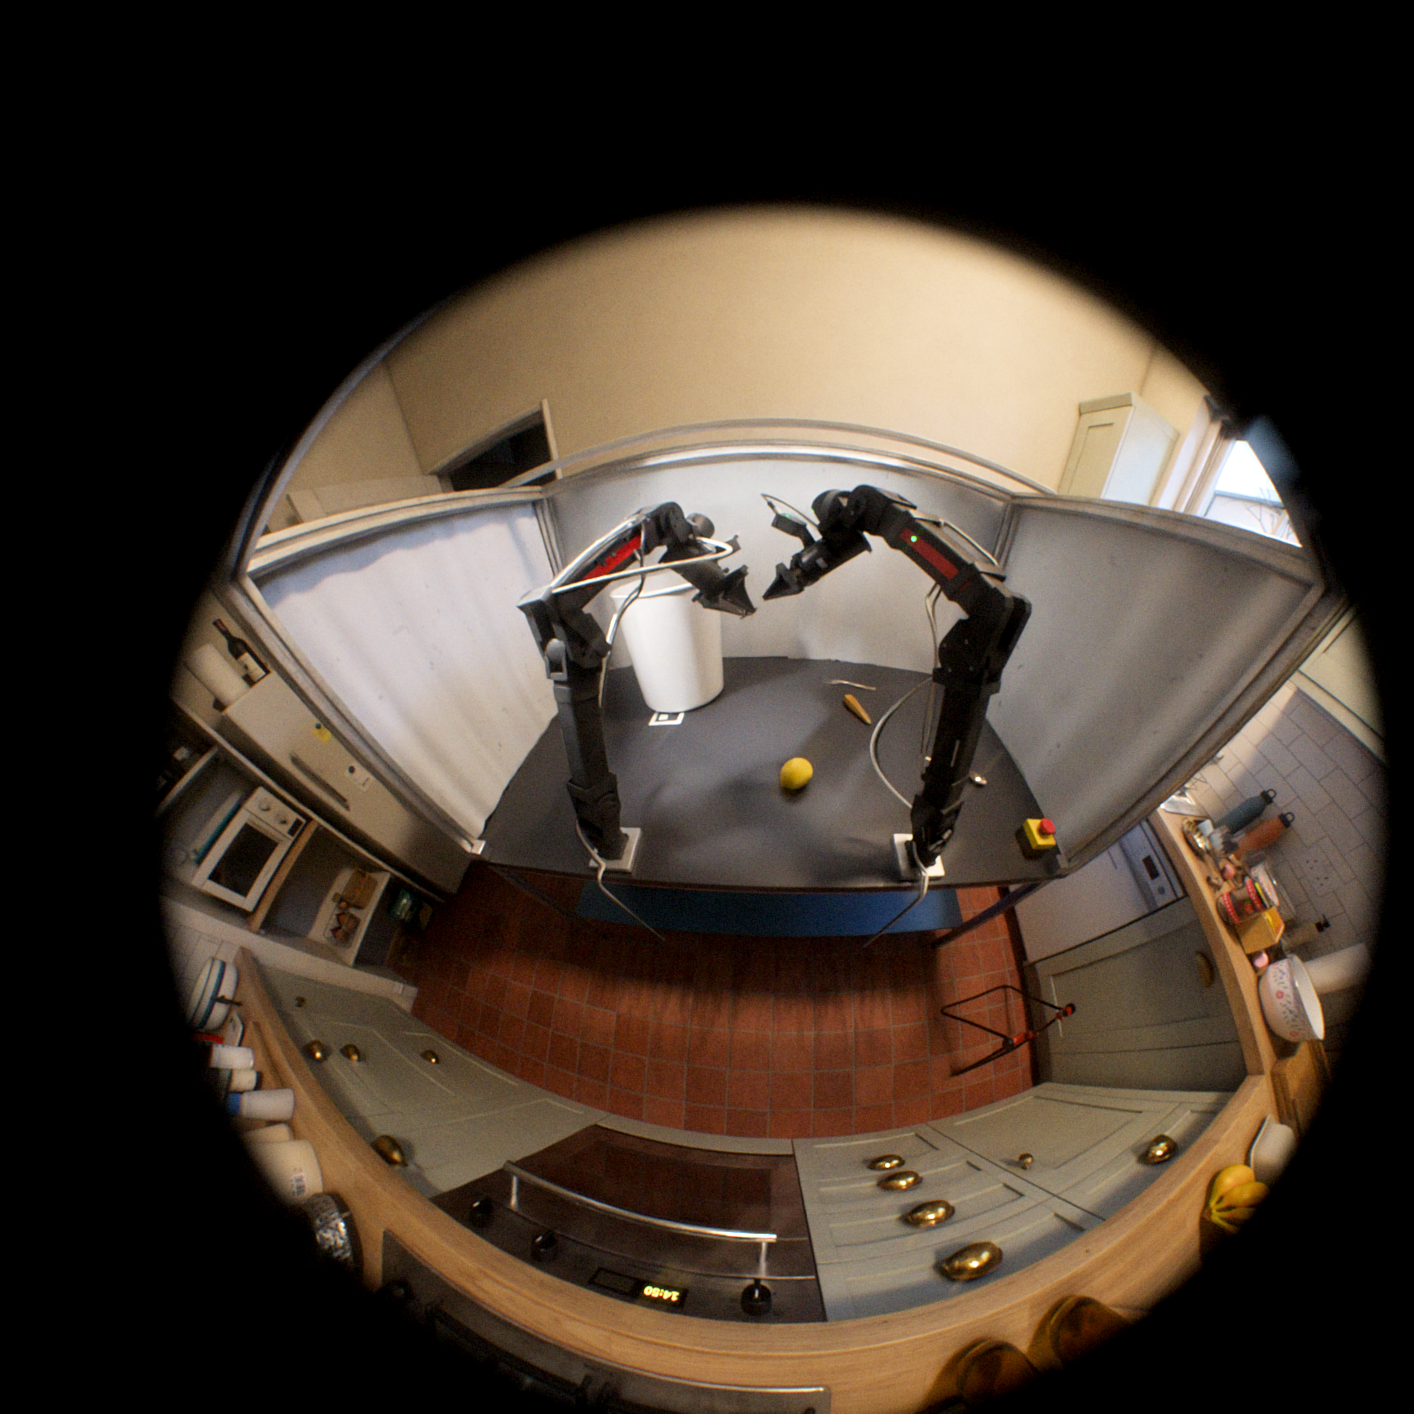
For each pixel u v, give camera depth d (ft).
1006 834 1.907
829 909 3.343
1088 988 2.014
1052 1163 0.754
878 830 1.926
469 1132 0.850
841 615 2.900
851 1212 0.880
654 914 3.271
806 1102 2.620
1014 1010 3.032
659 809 2.014
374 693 0.789
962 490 1.503
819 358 1.122
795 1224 0.805
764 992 3.455
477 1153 0.711
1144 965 1.399
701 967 3.616
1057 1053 2.112
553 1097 1.981
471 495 0.792
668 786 2.135
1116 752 1.269
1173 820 1.345
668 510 0.927
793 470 1.616
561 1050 2.751
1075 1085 1.596
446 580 1.029
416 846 2.902
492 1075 1.872
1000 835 1.902
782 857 1.812
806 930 3.204
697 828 1.926
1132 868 1.771
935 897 3.390
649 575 2.467
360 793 1.874
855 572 2.459
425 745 1.258
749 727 2.525
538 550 1.796
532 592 0.720
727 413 1.812
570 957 3.543
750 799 2.065
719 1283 0.387
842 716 2.644
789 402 1.685
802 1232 0.736
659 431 0.993
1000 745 2.541
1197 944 0.910
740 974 3.582
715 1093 2.670
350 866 2.304
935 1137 1.663
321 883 1.697
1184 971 0.974
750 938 3.867
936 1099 2.488
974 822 1.970
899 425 1.784
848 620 2.936
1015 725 2.377
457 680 1.422
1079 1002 2.079
